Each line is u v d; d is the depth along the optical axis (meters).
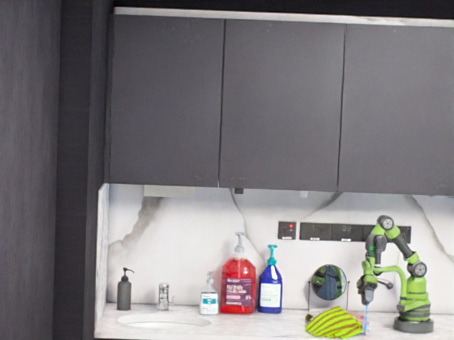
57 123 5.007
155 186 6.205
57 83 4.952
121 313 6.129
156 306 6.315
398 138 5.950
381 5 6.248
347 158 5.955
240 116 5.928
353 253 6.352
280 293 6.249
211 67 5.905
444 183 5.974
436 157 5.961
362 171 5.962
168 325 6.160
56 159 5.019
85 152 5.049
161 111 5.920
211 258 6.343
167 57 5.897
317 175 5.960
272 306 6.245
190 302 6.362
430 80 5.927
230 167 5.950
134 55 5.894
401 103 5.935
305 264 6.353
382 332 5.944
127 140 5.930
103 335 5.750
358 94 5.928
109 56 5.893
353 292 6.371
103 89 5.750
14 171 3.843
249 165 5.950
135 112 5.919
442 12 6.256
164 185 5.953
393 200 6.331
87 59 5.015
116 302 6.354
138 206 6.312
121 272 6.342
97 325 5.795
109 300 6.354
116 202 6.309
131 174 5.945
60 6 4.957
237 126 5.932
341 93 5.926
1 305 3.677
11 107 3.729
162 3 6.230
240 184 5.958
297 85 5.919
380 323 6.131
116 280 6.345
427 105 5.938
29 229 4.255
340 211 6.331
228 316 6.154
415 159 5.961
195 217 6.322
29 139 4.167
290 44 5.901
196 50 5.896
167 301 6.221
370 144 5.951
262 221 6.330
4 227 3.679
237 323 6.013
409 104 5.936
